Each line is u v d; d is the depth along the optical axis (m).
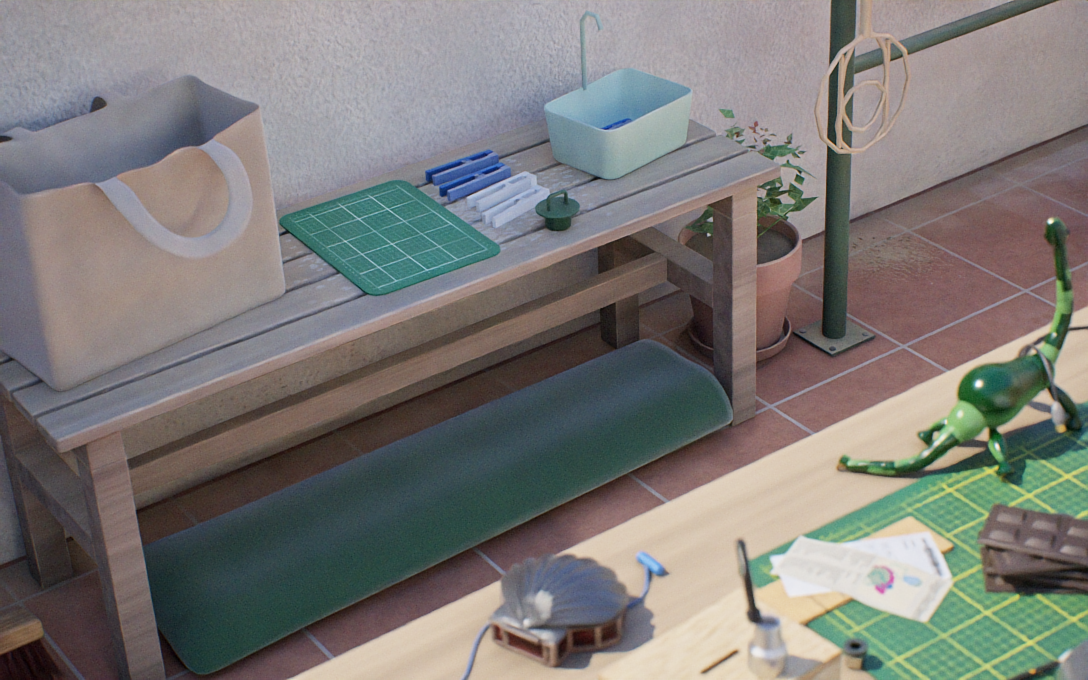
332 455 3.365
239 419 3.012
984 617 1.752
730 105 3.668
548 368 3.565
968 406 1.926
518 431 3.236
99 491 2.691
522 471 3.157
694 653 1.579
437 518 3.080
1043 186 4.064
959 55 3.975
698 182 3.145
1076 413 1.979
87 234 2.656
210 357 2.767
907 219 3.972
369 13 3.141
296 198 3.198
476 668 1.730
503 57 3.326
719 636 1.595
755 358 3.345
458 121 3.324
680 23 3.521
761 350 3.537
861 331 3.609
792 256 3.466
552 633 1.722
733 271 3.233
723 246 3.229
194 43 2.985
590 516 3.188
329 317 2.844
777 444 3.334
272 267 2.863
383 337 3.412
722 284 3.266
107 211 2.664
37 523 3.032
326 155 3.199
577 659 1.734
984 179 4.101
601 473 3.200
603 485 3.258
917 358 3.539
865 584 1.789
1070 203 3.998
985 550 1.825
